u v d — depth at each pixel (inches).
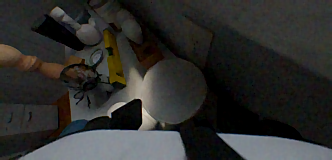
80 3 37.64
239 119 2.33
